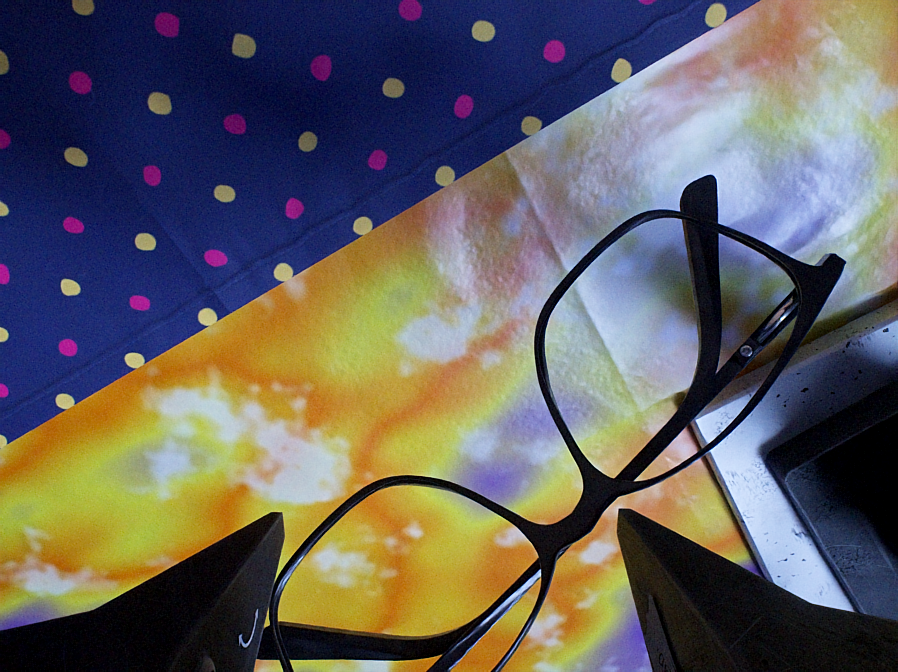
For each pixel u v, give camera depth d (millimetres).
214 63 216
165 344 255
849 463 270
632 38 221
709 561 110
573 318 264
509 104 227
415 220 243
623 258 255
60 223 233
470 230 246
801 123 238
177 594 100
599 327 266
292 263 245
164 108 220
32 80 214
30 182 227
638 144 237
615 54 223
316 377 267
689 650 97
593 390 278
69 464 275
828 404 275
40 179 227
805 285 122
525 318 262
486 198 241
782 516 299
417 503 296
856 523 283
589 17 218
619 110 231
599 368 274
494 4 214
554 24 218
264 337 258
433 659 338
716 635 87
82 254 239
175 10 209
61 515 286
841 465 270
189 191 232
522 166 237
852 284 266
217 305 250
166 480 282
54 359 255
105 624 92
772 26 223
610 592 327
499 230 246
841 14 223
